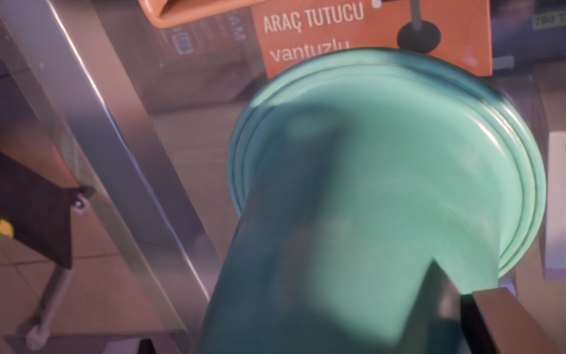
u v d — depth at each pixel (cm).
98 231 169.5
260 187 14.1
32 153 158.5
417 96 14.5
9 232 164.8
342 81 15.0
